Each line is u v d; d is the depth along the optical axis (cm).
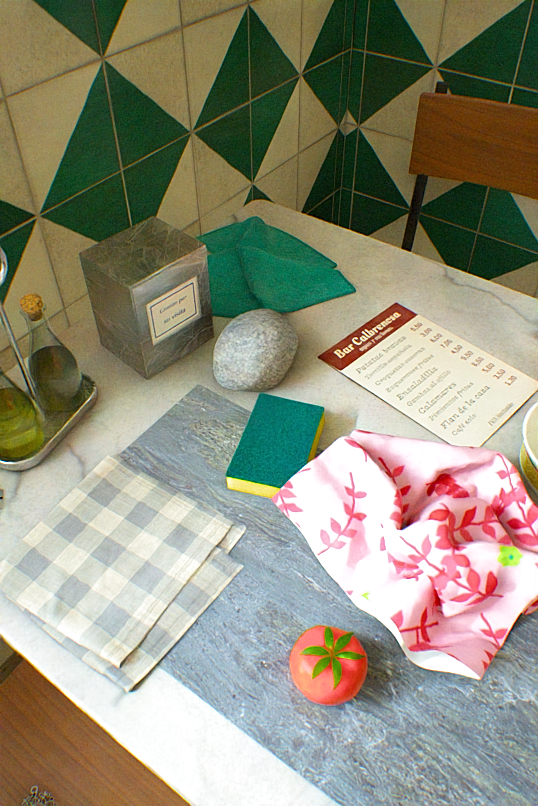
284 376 73.1
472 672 47.0
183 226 105.7
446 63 115.1
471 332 78.2
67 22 72.2
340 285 84.6
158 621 52.7
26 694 76.7
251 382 69.0
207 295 73.1
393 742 46.2
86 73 77.4
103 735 73.5
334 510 57.3
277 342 68.8
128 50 81.1
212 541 57.7
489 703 48.0
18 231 79.4
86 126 80.9
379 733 46.7
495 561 48.9
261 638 51.9
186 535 58.2
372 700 48.3
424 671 49.8
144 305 66.4
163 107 90.4
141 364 71.7
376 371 73.2
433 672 49.7
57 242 85.3
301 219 96.6
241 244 87.9
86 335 78.5
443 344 76.3
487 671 49.7
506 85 111.3
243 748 46.2
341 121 133.3
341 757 45.6
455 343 76.4
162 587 54.6
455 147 112.8
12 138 73.0
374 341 76.8
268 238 89.9
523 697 48.2
